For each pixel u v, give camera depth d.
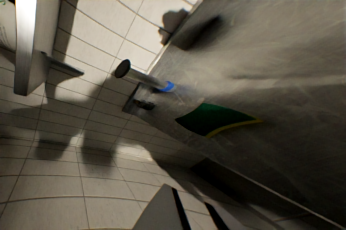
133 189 0.489
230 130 0.299
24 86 0.151
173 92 0.412
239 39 0.339
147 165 0.697
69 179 0.414
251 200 0.757
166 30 0.401
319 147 0.246
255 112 0.285
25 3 0.116
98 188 0.426
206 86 0.349
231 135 0.296
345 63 0.255
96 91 0.461
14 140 0.495
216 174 0.839
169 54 0.419
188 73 0.393
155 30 0.394
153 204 0.055
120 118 0.558
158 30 0.396
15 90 0.152
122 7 0.347
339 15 0.275
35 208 0.313
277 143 0.264
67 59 0.382
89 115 0.516
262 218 0.702
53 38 0.296
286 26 0.302
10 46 0.208
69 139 0.567
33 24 0.123
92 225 0.329
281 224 0.711
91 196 0.391
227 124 0.290
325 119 0.248
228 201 0.714
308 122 0.254
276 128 0.267
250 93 0.296
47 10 0.168
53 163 0.451
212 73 0.349
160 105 0.439
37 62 0.171
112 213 0.374
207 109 0.314
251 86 0.298
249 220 0.651
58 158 0.484
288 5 0.313
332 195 0.237
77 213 0.336
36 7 0.119
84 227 0.319
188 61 0.406
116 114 0.541
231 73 0.324
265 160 0.267
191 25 0.390
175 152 0.774
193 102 0.359
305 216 0.682
